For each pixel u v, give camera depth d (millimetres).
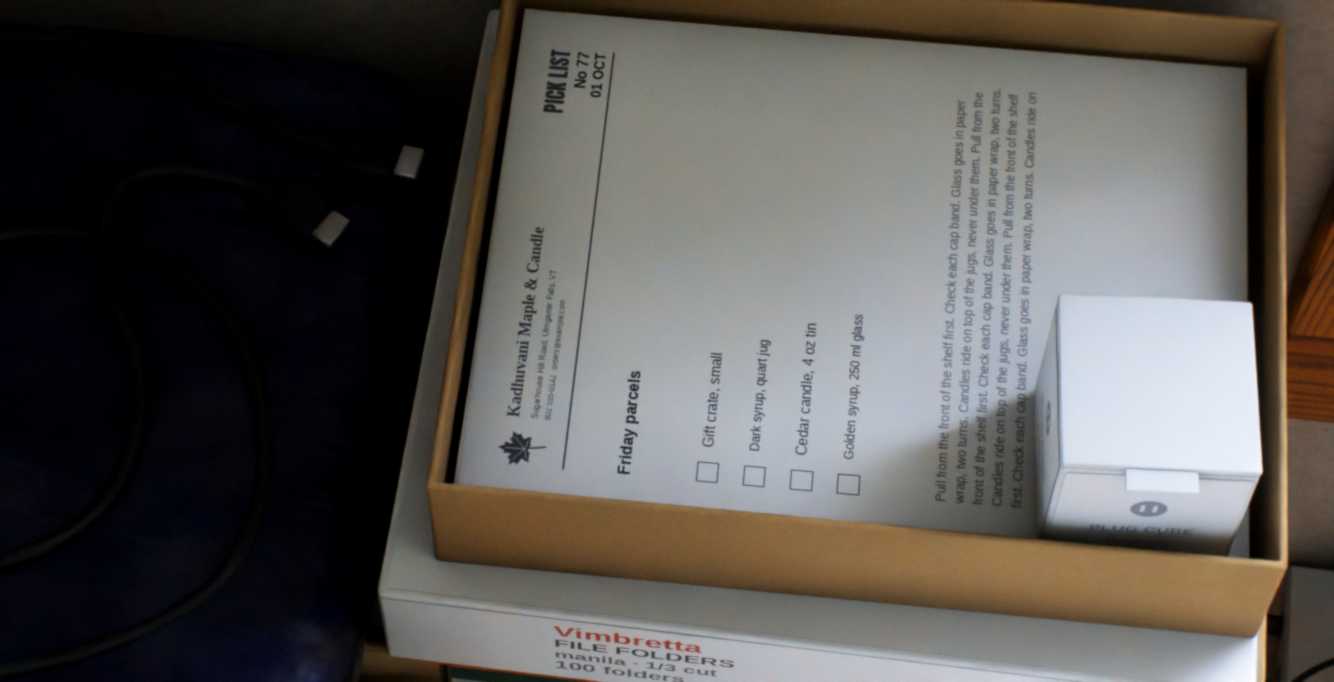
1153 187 1126
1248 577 1029
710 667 1092
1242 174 1129
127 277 1139
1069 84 1149
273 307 1134
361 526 1098
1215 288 1104
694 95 1143
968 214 1119
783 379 1082
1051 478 1016
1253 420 1001
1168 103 1145
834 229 1114
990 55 1155
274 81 1189
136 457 1096
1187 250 1112
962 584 1055
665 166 1127
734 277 1103
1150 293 1103
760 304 1097
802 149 1132
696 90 1144
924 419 1074
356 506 1098
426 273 1171
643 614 1071
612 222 1114
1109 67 1153
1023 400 1079
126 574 1073
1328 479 1509
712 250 1109
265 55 1200
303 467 1098
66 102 1182
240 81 1188
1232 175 1129
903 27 1159
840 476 1062
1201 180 1128
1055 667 1064
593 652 1093
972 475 1063
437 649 1108
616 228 1113
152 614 1064
